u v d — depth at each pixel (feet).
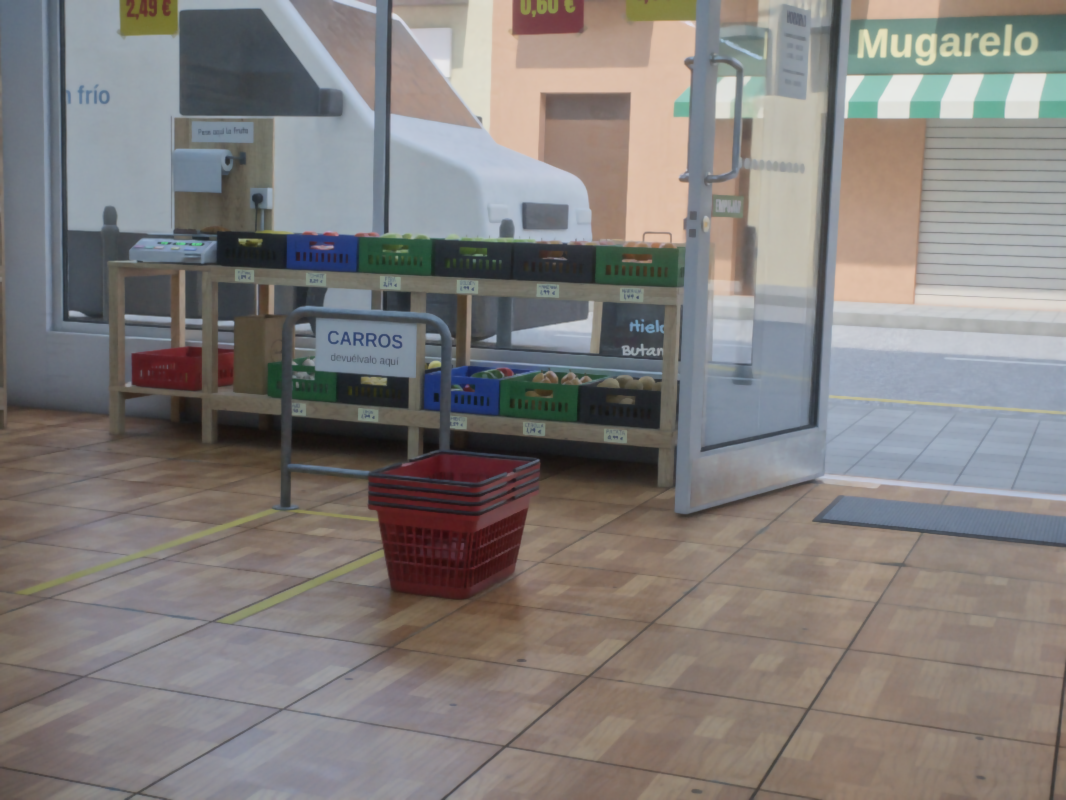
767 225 18.137
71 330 22.056
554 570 12.985
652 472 18.168
